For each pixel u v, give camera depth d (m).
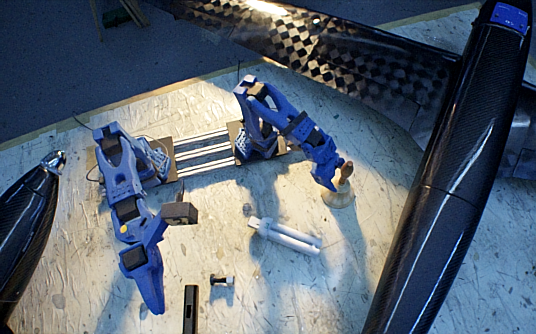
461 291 0.655
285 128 0.580
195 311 0.640
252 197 0.777
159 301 0.439
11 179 0.832
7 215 0.525
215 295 0.678
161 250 0.728
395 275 0.562
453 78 0.740
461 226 0.568
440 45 0.983
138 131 0.882
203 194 0.787
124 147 0.538
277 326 0.645
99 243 0.741
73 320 0.661
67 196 0.801
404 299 0.536
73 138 0.883
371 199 0.761
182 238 0.738
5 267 0.506
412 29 1.020
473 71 0.681
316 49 0.823
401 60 0.775
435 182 0.606
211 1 0.928
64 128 0.900
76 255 0.729
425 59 0.768
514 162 0.665
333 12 2.312
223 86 0.941
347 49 0.807
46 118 1.994
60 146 0.873
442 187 0.598
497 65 0.673
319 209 0.755
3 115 2.033
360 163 0.806
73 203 0.791
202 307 0.668
